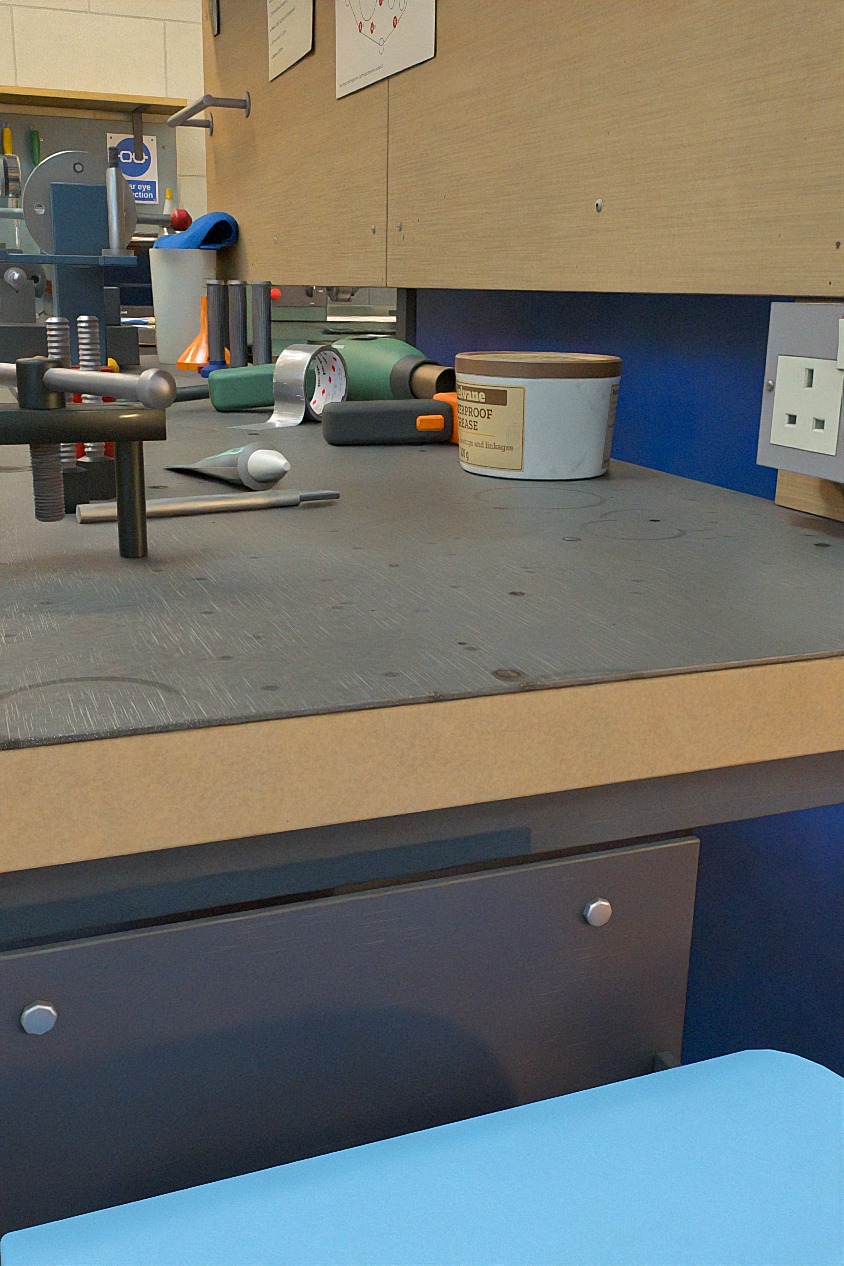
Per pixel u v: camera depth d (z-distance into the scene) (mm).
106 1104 359
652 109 794
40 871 379
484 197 1041
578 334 1161
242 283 1473
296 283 1590
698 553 585
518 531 629
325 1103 388
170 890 397
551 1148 290
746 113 705
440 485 771
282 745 361
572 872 401
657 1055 434
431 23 1109
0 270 1755
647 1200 272
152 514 643
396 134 1218
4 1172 353
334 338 3776
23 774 334
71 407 524
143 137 3773
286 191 1598
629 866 409
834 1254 265
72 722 344
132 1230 267
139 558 550
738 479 946
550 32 911
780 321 637
